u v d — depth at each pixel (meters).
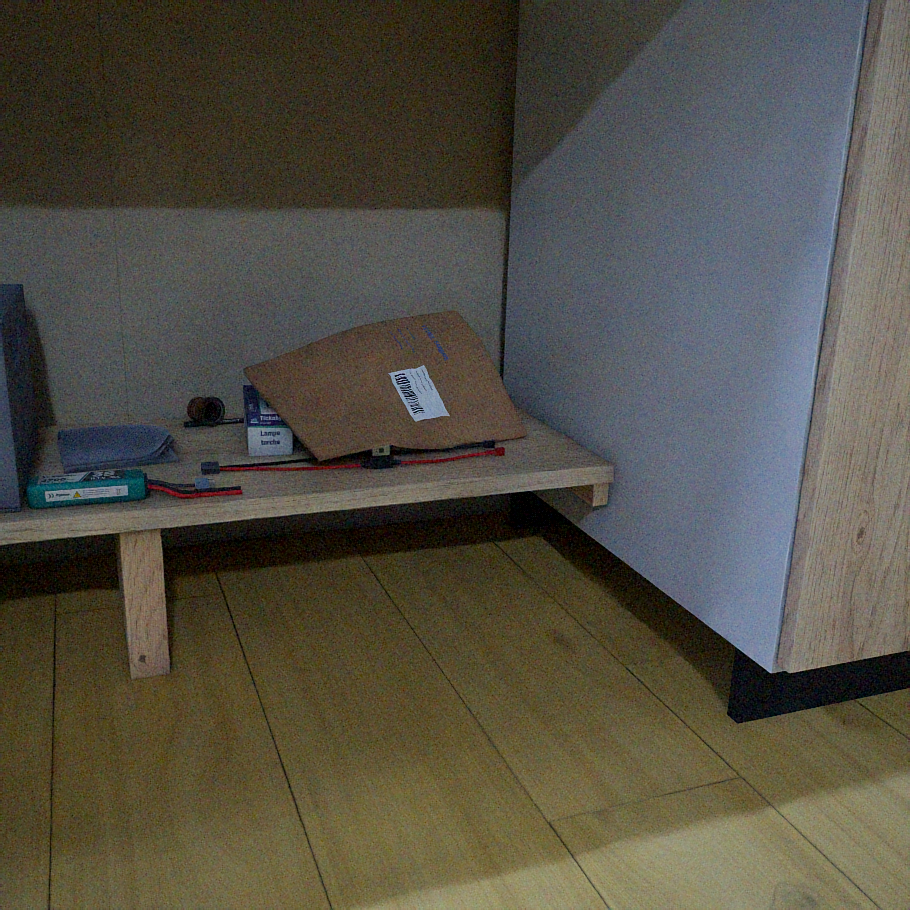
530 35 1.236
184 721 0.941
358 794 0.842
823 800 0.852
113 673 1.022
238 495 0.987
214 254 1.254
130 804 0.821
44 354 1.217
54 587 1.213
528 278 1.299
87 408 1.254
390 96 1.275
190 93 1.190
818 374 0.803
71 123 1.154
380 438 1.080
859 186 0.745
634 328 1.060
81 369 1.238
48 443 1.136
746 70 0.853
